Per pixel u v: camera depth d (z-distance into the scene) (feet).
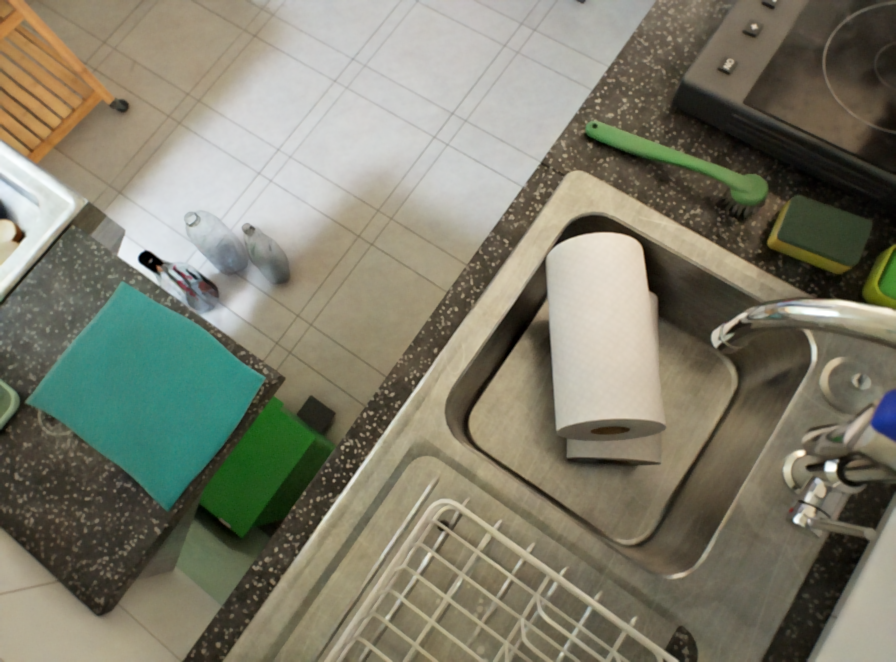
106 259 2.658
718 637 2.025
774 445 2.171
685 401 2.791
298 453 3.957
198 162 6.034
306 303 5.528
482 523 1.861
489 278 2.447
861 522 2.088
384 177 5.800
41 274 2.667
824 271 2.332
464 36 6.151
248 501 3.903
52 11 6.721
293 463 3.943
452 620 2.132
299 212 5.782
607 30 6.019
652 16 2.709
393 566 1.850
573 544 2.144
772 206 2.421
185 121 6.180
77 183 6.096
